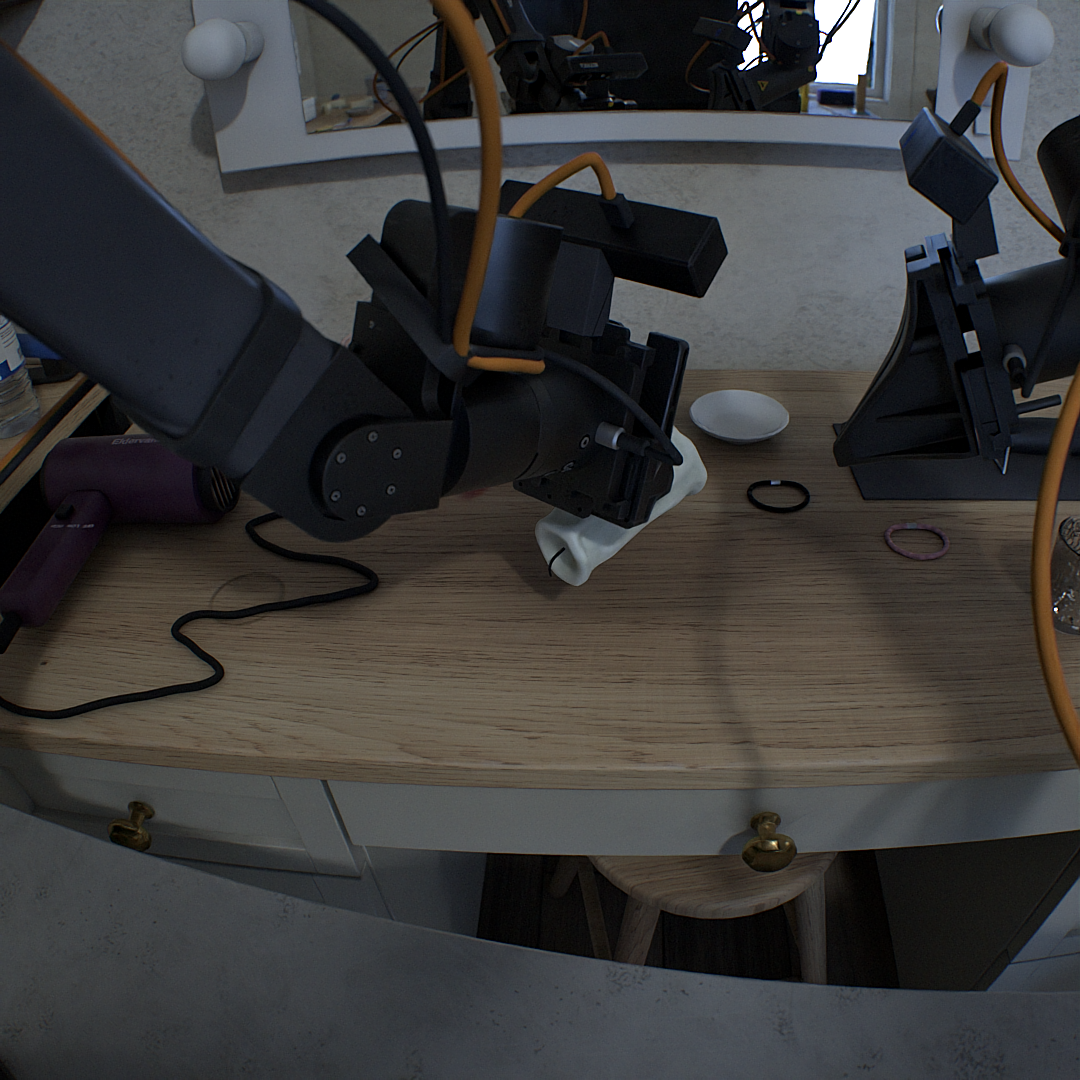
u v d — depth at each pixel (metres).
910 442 0.416
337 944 0.340
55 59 0.719
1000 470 0.669
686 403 0.789
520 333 0.326
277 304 0.240
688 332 0.888
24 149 0.174
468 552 0.624
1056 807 0.491
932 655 0.509
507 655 0.536
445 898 0.865
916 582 0.567
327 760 0.477
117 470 0.630
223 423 0.241
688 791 0.489
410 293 0.297
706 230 0.351
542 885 1.204
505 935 1.139
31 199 0.181
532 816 0.514
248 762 0.485
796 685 0.499
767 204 0.794
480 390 0.337
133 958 0.330
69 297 0.200
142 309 0.218
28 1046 0.290
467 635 0.553
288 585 0.604
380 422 0.283
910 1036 0.286
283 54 0.687
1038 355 0.317
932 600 0.550
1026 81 0.643
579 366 0.358
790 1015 0.302
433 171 0.219
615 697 0.502
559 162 0.785
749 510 0.646
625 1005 0.313
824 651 0.520
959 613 0.538
